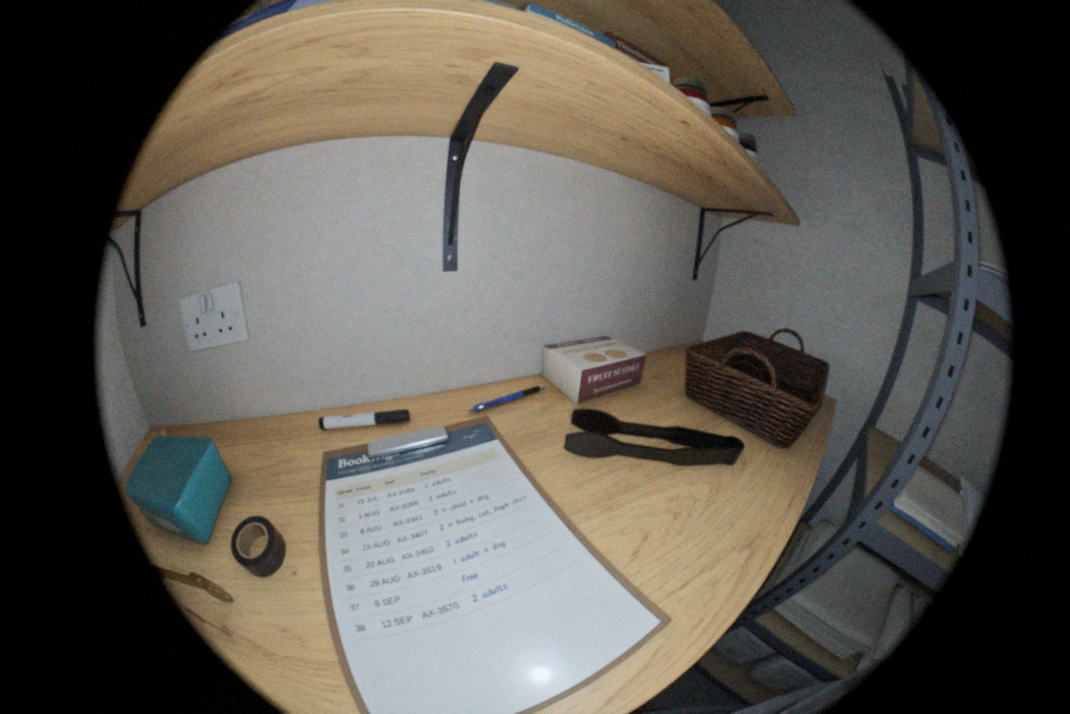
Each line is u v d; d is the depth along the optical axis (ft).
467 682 0.222
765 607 0.797
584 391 1.336
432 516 0.645
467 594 0.440
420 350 1.250
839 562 0.757
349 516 0.559
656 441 1.076
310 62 0.198
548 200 1.308
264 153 0.500
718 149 0.791
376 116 0.607
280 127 0.398
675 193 1.663
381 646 0.245
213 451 0.380
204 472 0.297
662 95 0.529
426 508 0.667
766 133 1.463
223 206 0.460
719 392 1.237
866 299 1.122
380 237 0.975
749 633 0.952
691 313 2.340
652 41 0.914
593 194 1.423
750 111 1.365
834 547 0.573
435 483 0.768
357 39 0.205
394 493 0.691
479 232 1.200
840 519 1.177
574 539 0.628
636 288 1.852
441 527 0.615
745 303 2.141
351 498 0.622
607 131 0.863
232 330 0.654
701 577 0.485
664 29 0.762
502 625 0.376
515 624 0.382
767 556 0.488
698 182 1.292
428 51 0.337
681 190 1.551
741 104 1.321
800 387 1.514
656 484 0.844
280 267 0.756
